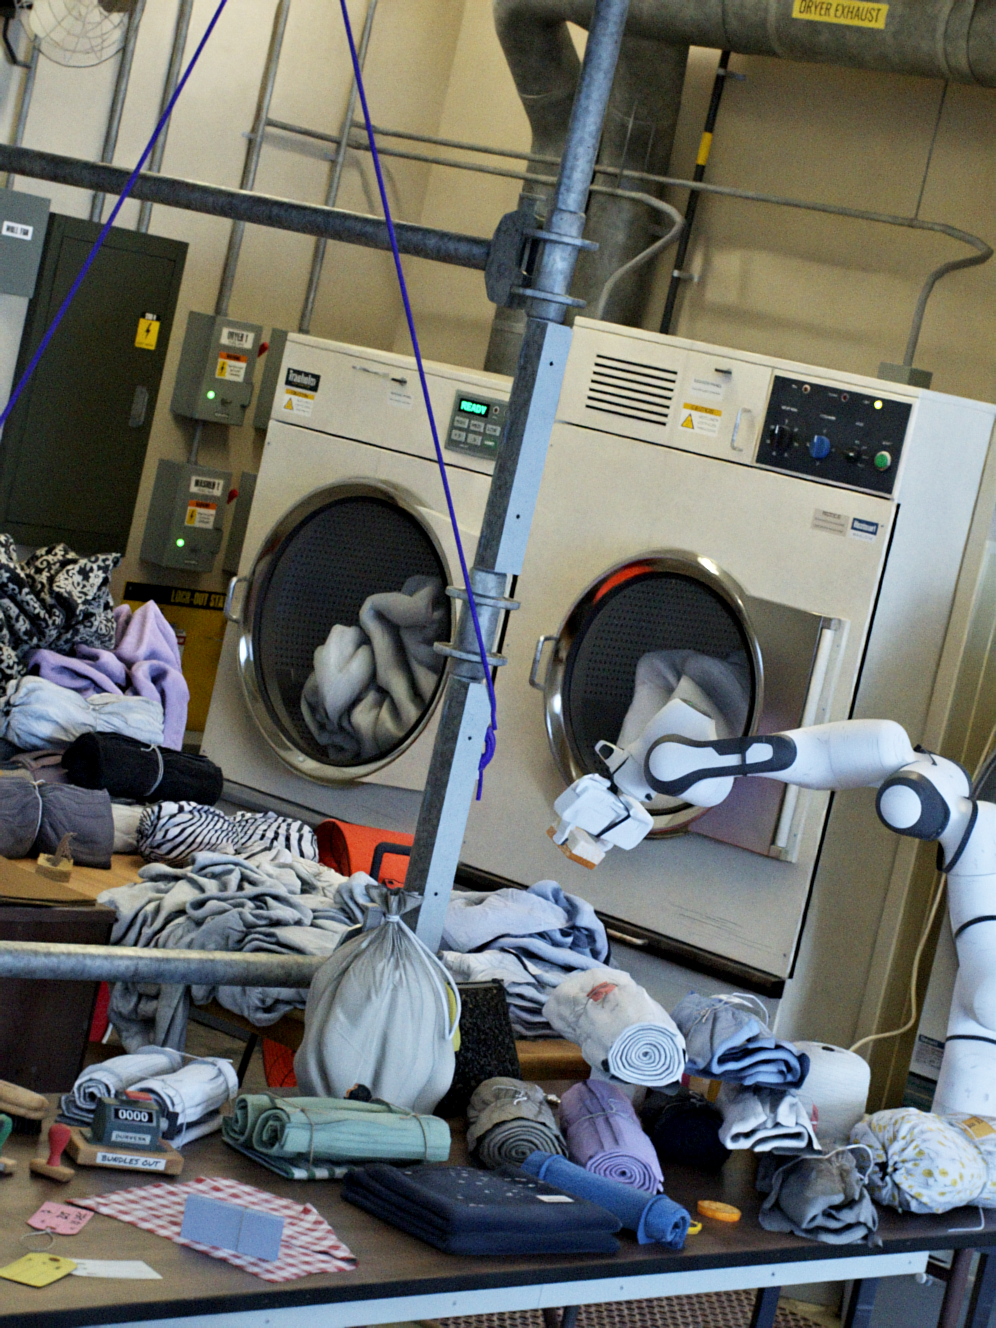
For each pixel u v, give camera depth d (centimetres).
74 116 998.4
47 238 997.3
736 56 1028.9
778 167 1016.0
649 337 831.2
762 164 1019.9
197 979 522.9
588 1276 463.9
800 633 790.3
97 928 563.4
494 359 1051.1
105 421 1025.5
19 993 554.5
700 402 819.6
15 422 1001.7
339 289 1087.5
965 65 907.4
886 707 797.1
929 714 807.5
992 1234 533.3
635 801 602.8
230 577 1081.1
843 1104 542.3
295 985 535.9
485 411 862.0
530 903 616.1
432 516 865.2
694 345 822.2
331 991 512.3
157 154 1019.4
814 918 795.1
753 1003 797.8
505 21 1018.8
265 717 899.9
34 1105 467.1
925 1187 526.4
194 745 1055.7
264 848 650.6
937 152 980.5
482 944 632.9
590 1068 584.1
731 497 811.8
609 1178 502.2
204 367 1039.1
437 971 517.6
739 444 811.4
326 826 803.6
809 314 1005.1
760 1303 585.9
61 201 1001.6
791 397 802.3
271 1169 475.6
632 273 1029.5
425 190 1104.9
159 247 1025.9
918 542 791.8
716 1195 517.1
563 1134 524.5
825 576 793.0
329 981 513.0
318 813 890.5
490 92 1090.6
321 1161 482.8
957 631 804.1
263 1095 482.6
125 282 1019.4
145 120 1017.3
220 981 526.0
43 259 997.8
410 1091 512.9
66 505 1021.9
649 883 819.6
